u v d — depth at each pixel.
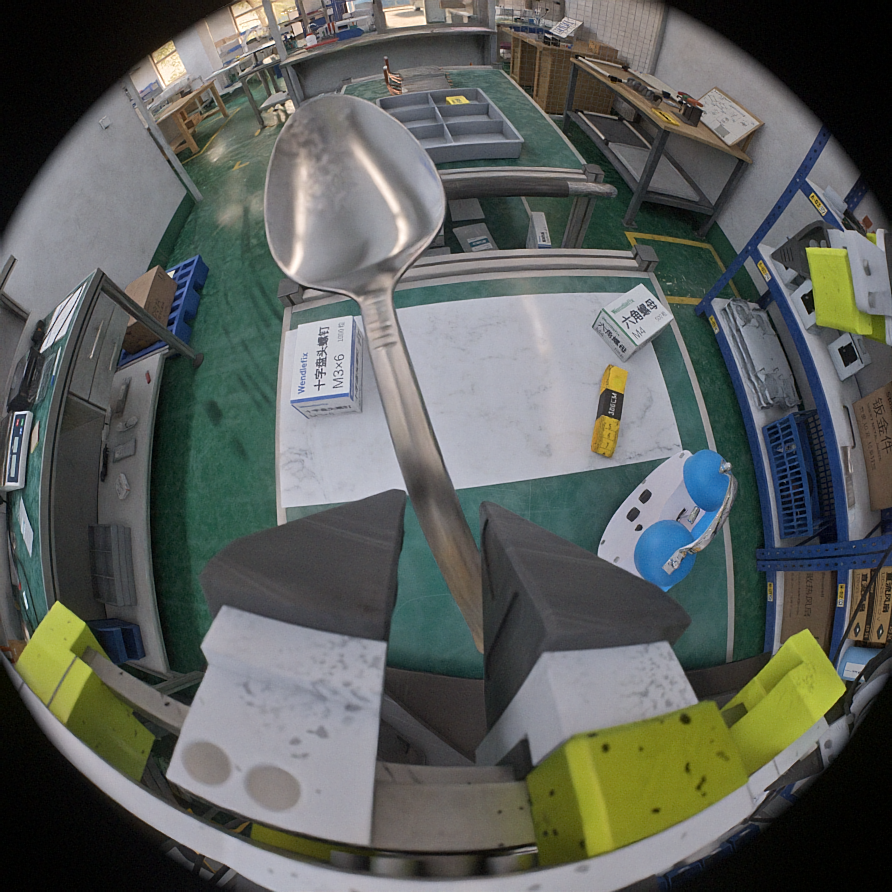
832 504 0.885
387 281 0.080
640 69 1.142
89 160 0.597
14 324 0.516
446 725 0.271
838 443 0.655
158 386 1.254
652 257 0.387
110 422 1.190
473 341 0.387
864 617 0.417
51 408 0.553
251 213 1.710
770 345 1.164
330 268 0.084
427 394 0.375
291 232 0.078
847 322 0.054
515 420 0.364
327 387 0.332
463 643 0.316
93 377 0.762
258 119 2.005
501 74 0.626
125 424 1.147
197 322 1.512
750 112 0.589
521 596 0.055
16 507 0.484
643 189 1.258
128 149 0.885
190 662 1.109
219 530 1.251
